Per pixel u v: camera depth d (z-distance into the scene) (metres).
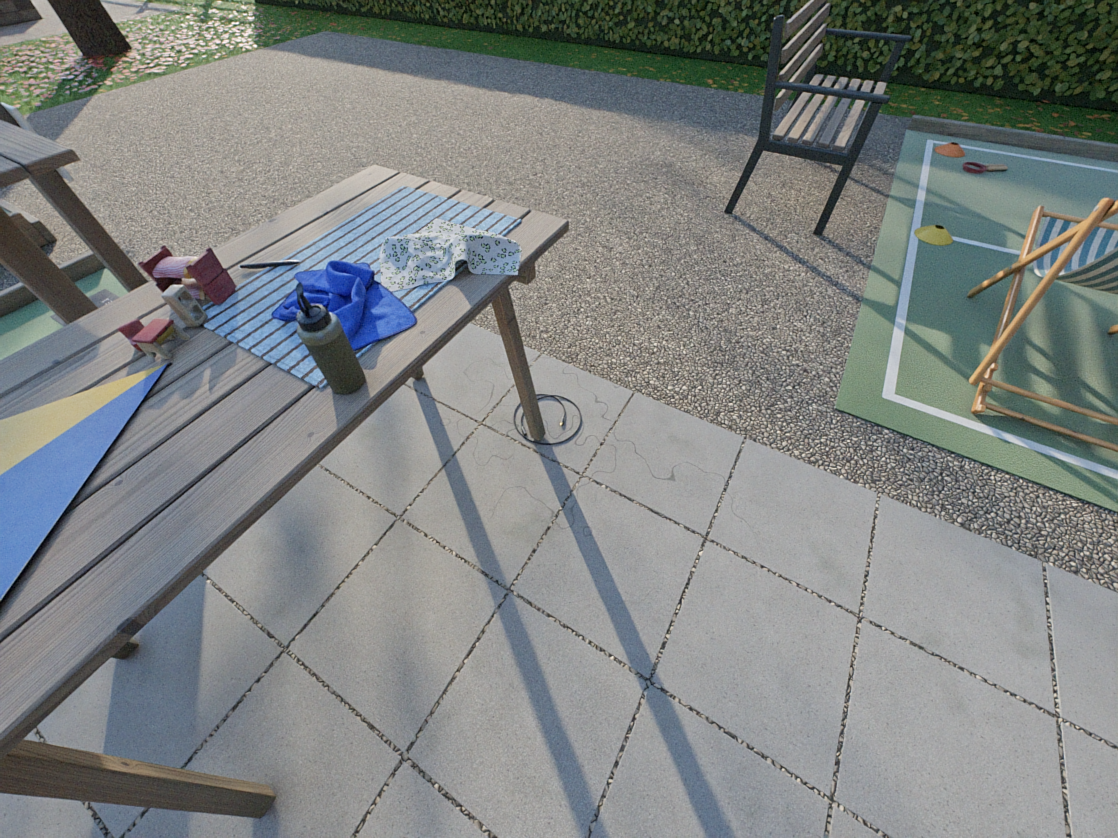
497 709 1.126
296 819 1.004
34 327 1.955
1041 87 3.629
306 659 1.208
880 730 1.082
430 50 5.210
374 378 0.794
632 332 2.017
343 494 1.524
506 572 1.345
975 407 1.655
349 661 1.202
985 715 1.096
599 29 5.014
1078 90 3.538
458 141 3.465
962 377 1.791
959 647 1.191
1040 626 1.219
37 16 6.865
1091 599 1.259
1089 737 1.065
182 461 0.690
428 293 0.942
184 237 2.637
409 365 0.816
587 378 1.843
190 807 0.842
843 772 1.034
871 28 3.897
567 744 1.079
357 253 1.046
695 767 1.046
